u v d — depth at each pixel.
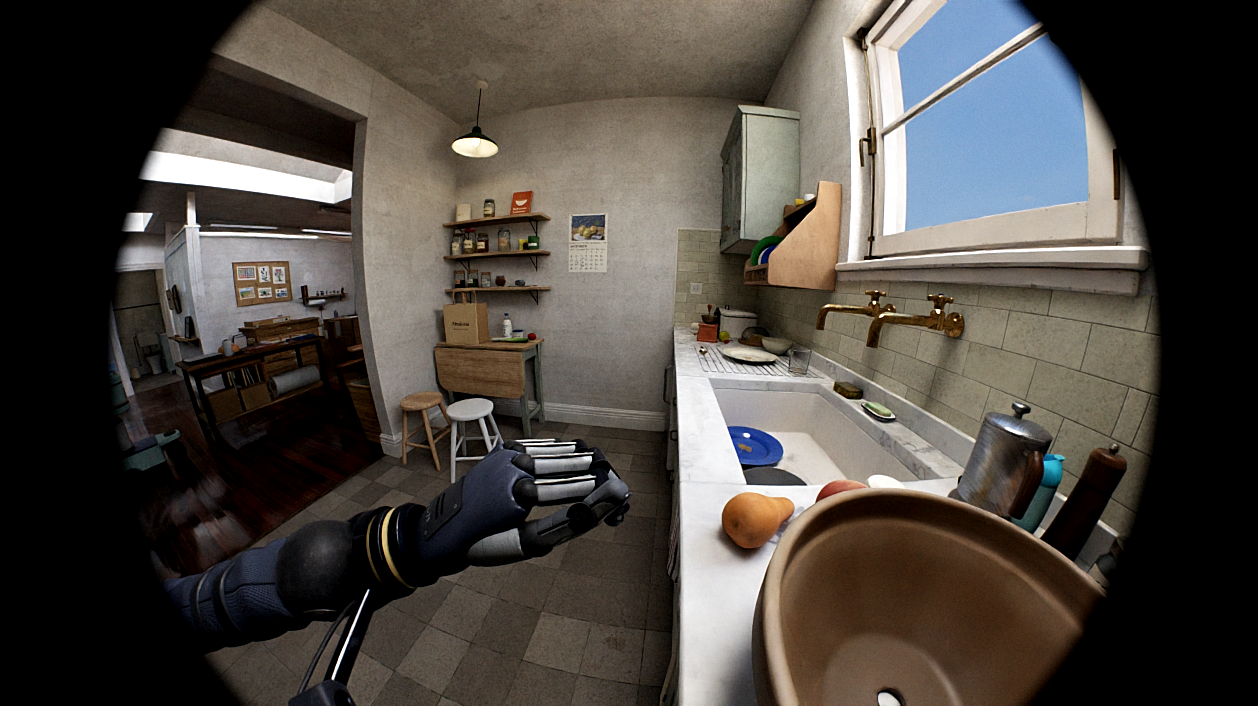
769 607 0.124
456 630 0.741
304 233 3.845
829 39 0.730
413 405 1.568
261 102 0.854
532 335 2.173
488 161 1.972
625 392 2.327
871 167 0.755
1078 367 0.195
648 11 0.952
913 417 0.547
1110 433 0.141
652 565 1.124
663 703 0.540
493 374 1.979
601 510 0.146
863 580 0.192
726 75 1.406
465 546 0.138
